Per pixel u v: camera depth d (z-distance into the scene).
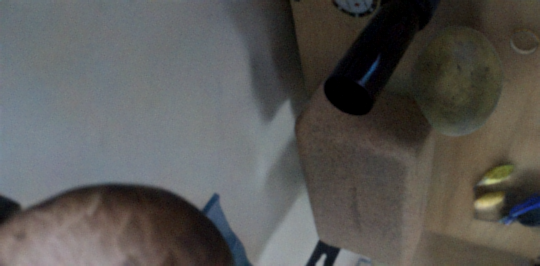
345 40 0.424
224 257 0.072
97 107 0.281
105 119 0.291
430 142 0.440
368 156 0.407
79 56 0.256
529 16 0.352
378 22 0.297
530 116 0.423
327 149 0.419
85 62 0.262
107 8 0.269
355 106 0.286
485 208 0.544
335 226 0.523
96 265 0.051
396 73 0.434
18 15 0.204
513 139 0.450
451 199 0.551
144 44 0.312
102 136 0.291
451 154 0.493
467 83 0.334
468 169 0.502
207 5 0.371
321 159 0.433
